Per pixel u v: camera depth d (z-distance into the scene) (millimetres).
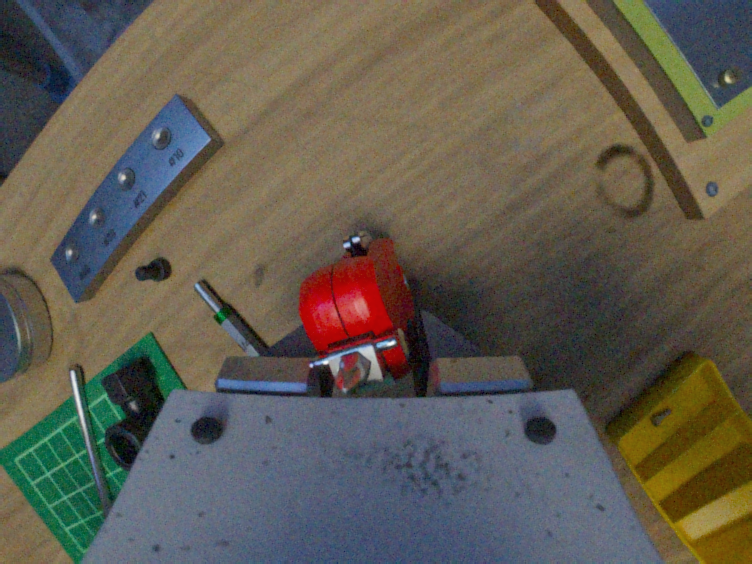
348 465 64
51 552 272
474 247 197
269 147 201
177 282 217
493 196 192
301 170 201
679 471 198
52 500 259
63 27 284
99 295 225
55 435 247
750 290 180
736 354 186
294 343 108
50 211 222
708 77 139
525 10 175
